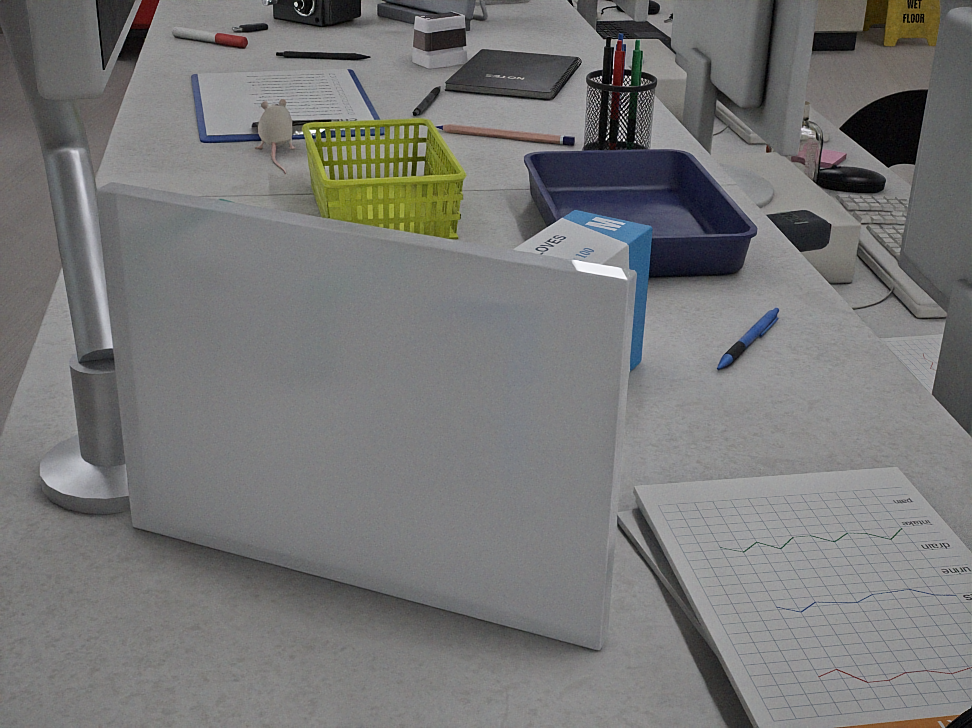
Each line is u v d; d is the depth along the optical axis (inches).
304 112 68.57
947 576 32.59
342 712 28.80
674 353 44.90
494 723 28.61
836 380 43.41
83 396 35.22
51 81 22.99
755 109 71.79
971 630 30.71
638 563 34.00
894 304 73.78
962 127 46.75
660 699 29.42
